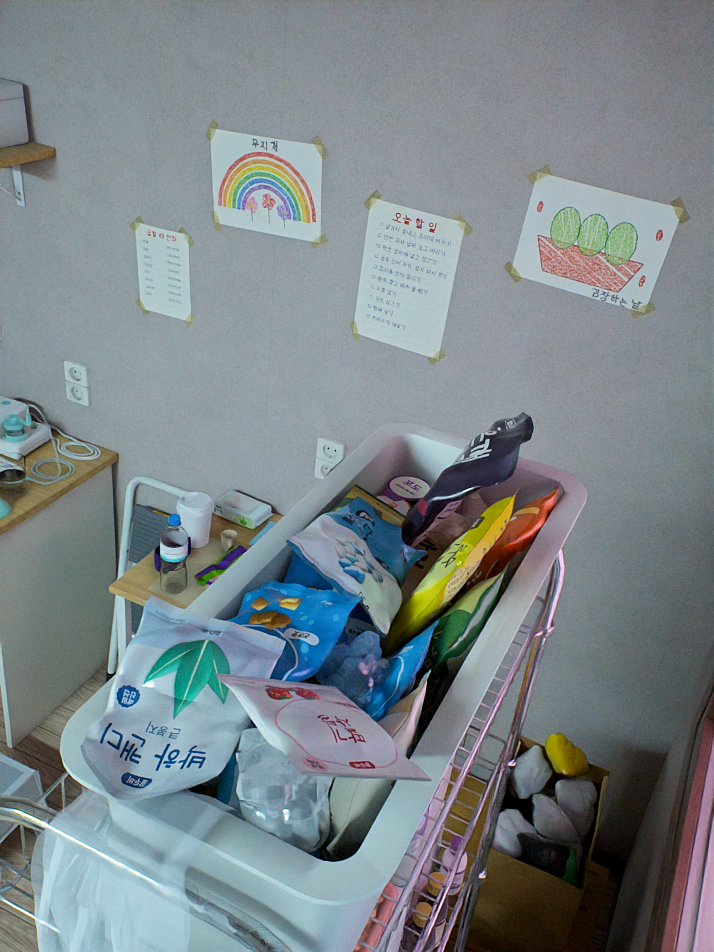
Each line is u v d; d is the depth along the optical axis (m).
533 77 1.680
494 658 0.684
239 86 1.933
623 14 1.581
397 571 0.779
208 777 0.560
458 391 2.024
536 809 1.778
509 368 1.946
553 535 0.831
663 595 2.033
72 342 2.469
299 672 0.637
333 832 0.591
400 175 1.864
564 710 2.300
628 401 1.867
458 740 0.613
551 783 1.960
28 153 2.137
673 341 1.777
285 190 1.989
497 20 1.666
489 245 1.847
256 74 1.905
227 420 2.356
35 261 2.395
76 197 2.246
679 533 1.950
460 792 2.455
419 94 1.779
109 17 1.996
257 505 2.370
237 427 2.352
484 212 1.822
